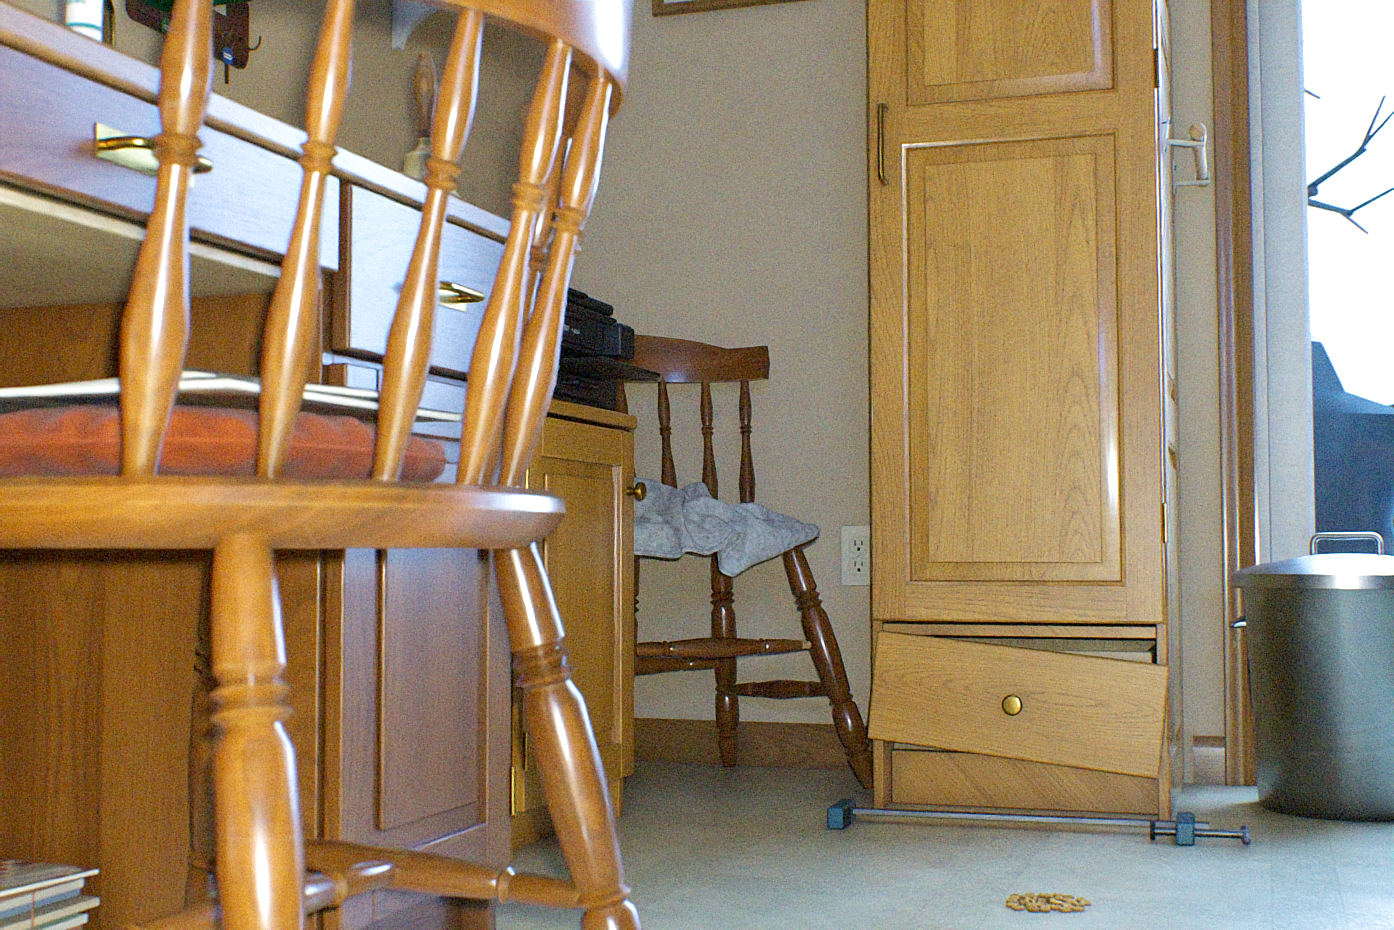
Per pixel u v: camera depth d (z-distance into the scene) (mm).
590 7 1080
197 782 1371
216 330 1505
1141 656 2576
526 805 2226
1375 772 2527
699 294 3319
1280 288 3032
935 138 2700
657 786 2941
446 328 1651
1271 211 3044
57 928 1442
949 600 2654
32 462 1054
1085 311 2611
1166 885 2058
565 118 1288
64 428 1037
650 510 2740
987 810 2663
